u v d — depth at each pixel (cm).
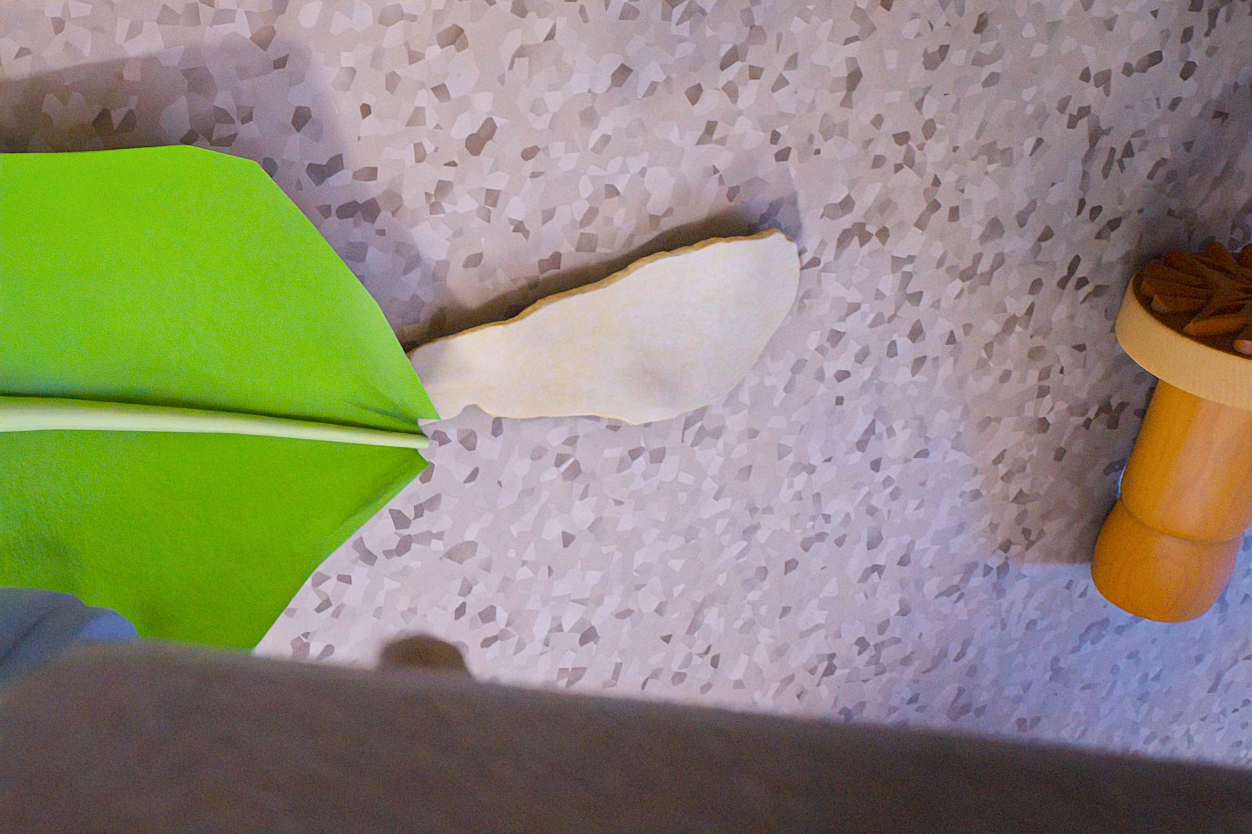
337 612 23.1
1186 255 26.2
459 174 21.1
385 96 20.2
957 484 27.2
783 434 25.2
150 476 20.4
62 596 10.1
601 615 25.2
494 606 24.3
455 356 21.7
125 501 20.3
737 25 21.8
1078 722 31.2
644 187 22.3
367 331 20.6
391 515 22.8
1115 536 28.0
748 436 24.9
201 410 20.4
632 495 24.5
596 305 22.2
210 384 20.5
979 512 27.7
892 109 23.5
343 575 22.9
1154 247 26.8
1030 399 27.1
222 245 19.1
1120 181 25.9
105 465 20.2
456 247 21.5
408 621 23.7
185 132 19.3
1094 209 25.9
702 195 22.7
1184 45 25.2
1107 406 27.9
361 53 19.8
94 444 20.1
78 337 19.5
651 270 22.2
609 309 22.3
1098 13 24.3
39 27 18.1
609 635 25.5
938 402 26.3
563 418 23.4
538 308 21.6
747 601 26.4
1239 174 26.9
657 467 24.5
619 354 22.7
